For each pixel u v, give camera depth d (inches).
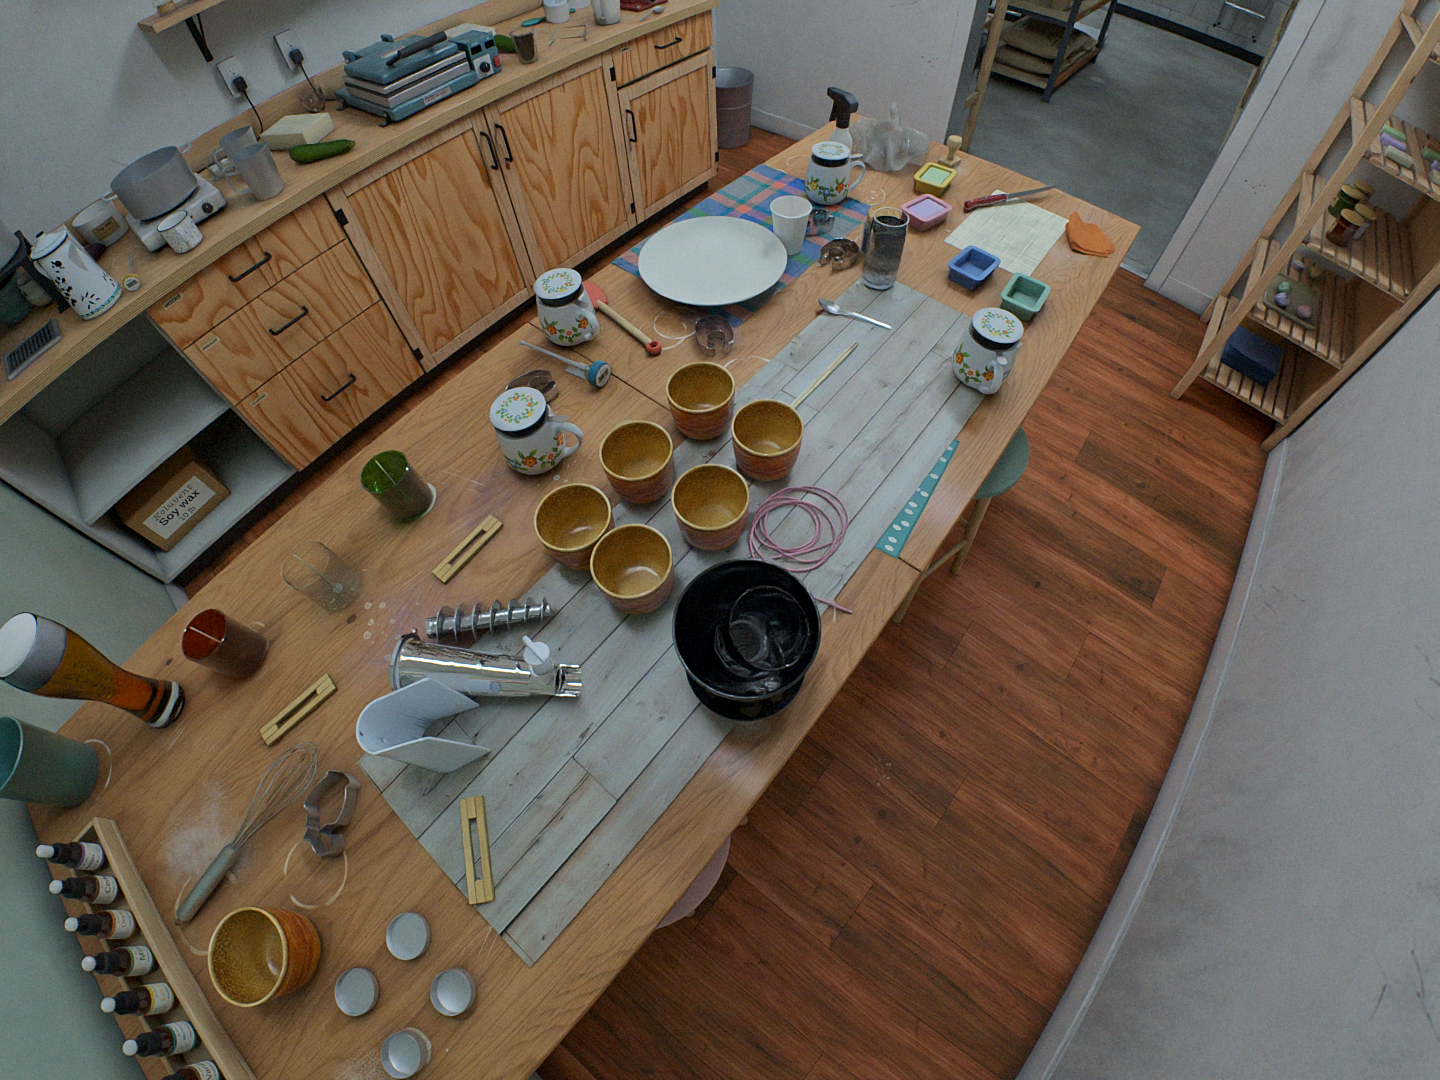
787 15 103.78
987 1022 45.79
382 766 25.93
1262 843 37.13
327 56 65.96
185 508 67.57
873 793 57.02
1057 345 39.32
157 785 25.14
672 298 39.78
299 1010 20.42
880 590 30.24
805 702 27.42
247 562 31.90
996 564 69.66
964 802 56.14
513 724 27.00
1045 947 48.73
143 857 23.26
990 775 57.35
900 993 47.60
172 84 53.77
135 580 59.68
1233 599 64.70
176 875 22.96
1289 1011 25.38
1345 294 70.88
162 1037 17.35
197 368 57.28
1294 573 54.97
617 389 37.84
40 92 43.21
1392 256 56.70
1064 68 135.75
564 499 30.70
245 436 77.72
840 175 45.57
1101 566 69.03
